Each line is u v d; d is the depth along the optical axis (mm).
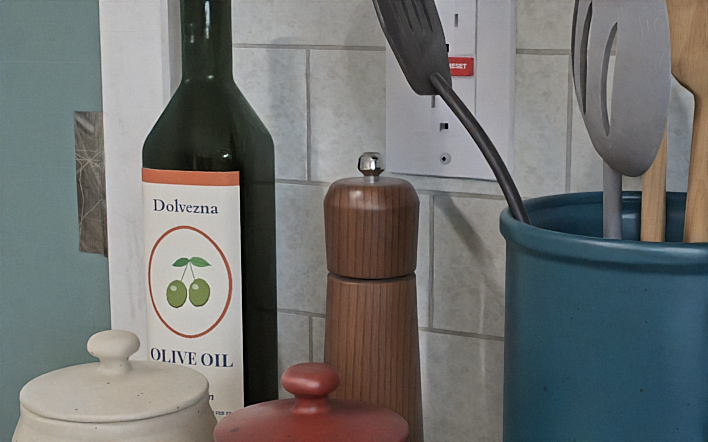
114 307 793
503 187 555
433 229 693
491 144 560
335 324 635
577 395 509
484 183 675
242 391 676
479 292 686
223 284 664
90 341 589
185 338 674
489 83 660
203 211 659
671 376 493
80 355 841
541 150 657
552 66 647
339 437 497
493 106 660
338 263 629
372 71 695
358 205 617
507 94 656
